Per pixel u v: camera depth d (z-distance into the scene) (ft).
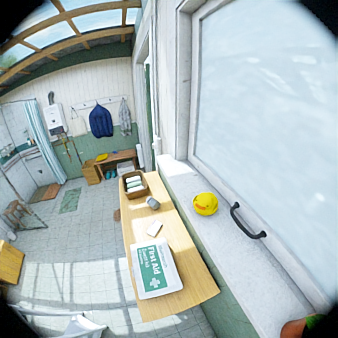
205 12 0.562
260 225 0.765
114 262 3.580
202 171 1.505
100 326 1.437
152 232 1.893
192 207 1.117
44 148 5.017
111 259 3.661
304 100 0.355
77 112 5.685
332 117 0.245
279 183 0.628
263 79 0.532
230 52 0.652
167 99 1.682
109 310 2.095
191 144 1.624
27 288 1.499
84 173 6.631
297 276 0.396
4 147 3.359
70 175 7.537
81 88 5.037
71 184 7.224
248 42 0.479
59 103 4.730
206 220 0.991
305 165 0.443
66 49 3.066
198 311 2.256
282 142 0.560
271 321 0.257
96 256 3.649
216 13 0.520
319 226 0.355
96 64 4.620
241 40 0.513
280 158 0.596
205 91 1.121
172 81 1.281
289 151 0.527
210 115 1.170
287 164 0.555
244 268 0.613
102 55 4.449
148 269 1.248
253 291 0.464
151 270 1.239
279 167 0.614
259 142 0.727
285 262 0.516
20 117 3.818
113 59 4.830
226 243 0.797
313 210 0.403
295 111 0.426
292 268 0.451
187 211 1.097
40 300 1.434
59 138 5.889
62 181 6.593
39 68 3.084
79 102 5.427
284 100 0.465
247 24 0.395
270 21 0.264
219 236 0.854
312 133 0.369
